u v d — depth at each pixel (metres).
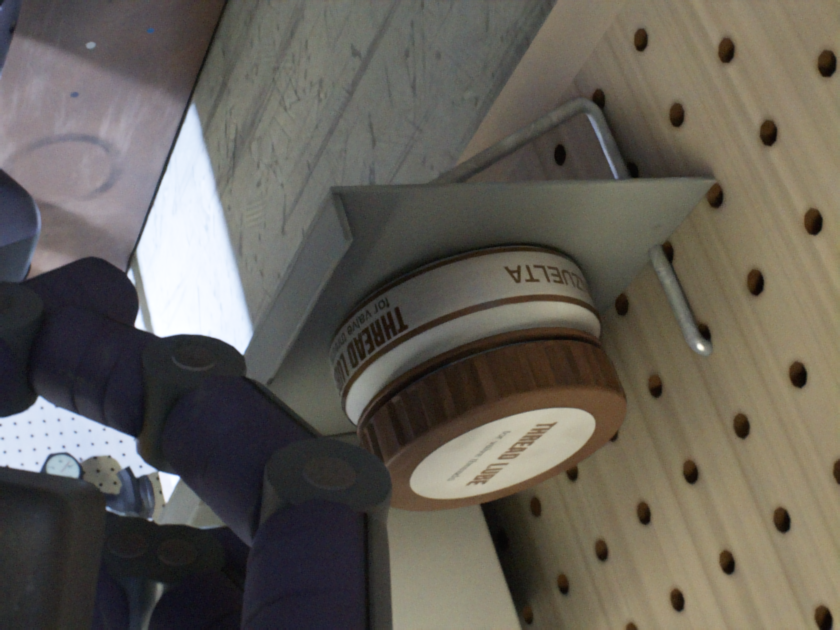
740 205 0.338
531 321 0.326
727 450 0.343
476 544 0.390
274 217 0.677
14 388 0.248
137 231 0.872
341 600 0.195
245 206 0.713
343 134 0.604
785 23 0.322
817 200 0.314
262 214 0.692
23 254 0.530
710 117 0.347
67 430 2.328
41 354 0.252
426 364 0.318
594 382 0.323
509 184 0.314
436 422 0.312
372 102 0.578
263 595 0.198
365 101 0.584
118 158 0.804
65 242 0.856
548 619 0.418
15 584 0.107
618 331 0.384
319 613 0.191
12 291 0.260
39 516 0.108
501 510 0.442
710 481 0.349
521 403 0.313
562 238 0.342
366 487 0.223
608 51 0.385
